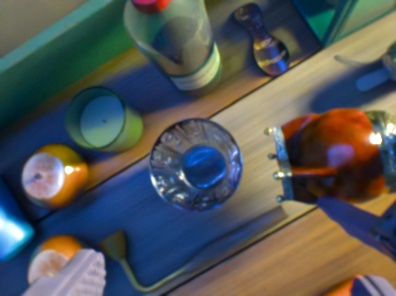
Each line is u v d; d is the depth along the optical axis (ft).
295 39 1.714
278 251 1.571
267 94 1.695
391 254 0.891
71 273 0.517
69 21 1.478
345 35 1.637
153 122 1.778
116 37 1.711
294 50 1.706
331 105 1.632
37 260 1.545
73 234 1.758
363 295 0.518
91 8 1.469
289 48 1.712
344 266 1.512
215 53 1.459
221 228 1.632
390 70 1.485
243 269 1.585
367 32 1.657
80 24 1.489
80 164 1.655
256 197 1.626
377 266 1.489
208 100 1.744
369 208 1.532
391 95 1.591
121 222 1.724
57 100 1.898
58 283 0.487
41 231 1.792
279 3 1.759
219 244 1.562
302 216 1.583
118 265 1.692
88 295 0.545
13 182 1.866
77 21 1.473
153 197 1.715
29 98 1.791
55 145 1.668
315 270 1.531
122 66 1.861
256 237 1.597
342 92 1.633
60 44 1.537
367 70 1.628
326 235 1.545
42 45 1.487
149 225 1.696
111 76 1.863
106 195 1.760
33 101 1.836
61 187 1.583
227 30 1.786
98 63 1.835
